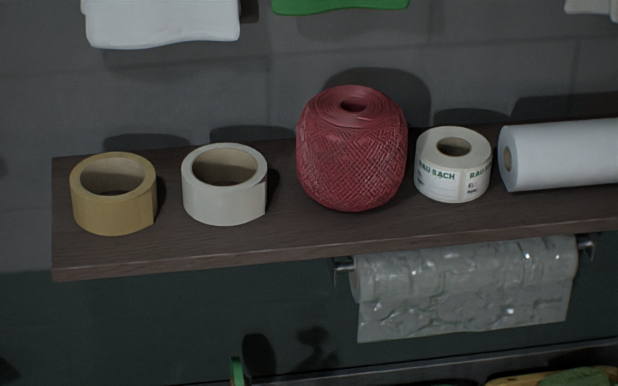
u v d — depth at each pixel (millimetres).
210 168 1478
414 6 1488
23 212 1575
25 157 1525
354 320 1786
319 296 1746
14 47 1430
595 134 1460
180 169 1514
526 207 1465
